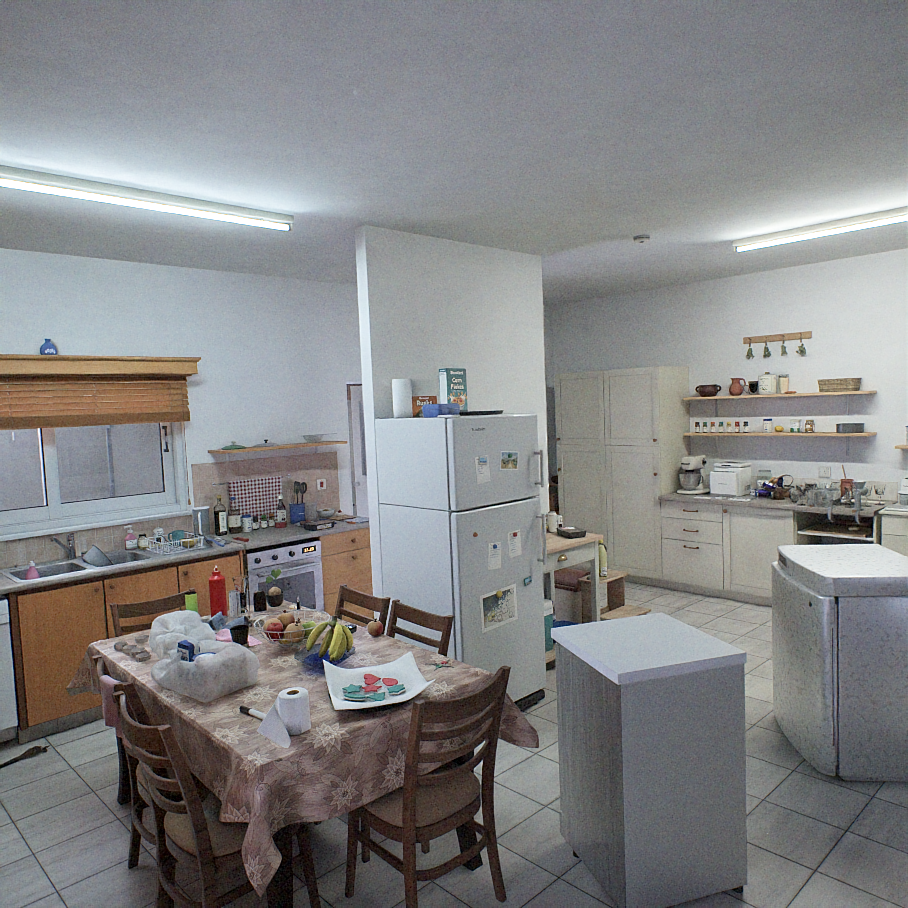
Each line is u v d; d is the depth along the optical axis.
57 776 3.692
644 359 7.348
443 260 4.650
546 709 4.253
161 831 2.521
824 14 2.054
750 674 4.654
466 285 4.800
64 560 4.611
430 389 4.597
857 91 2.597
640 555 6.899
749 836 2.959
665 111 2.709
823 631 3.294
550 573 5.390
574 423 7.340
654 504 6.746
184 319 5.218
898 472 5.773
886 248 5.584
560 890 2.680
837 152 3.261
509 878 2.760
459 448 3.786
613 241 4.933
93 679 3.378
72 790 3.546
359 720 2.425
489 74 2.344
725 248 5.329
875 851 2.831
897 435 5.757
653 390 6.651
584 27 2.071
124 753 3.367
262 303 5.647
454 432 3.759
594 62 2.290
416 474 3.992
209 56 2.151
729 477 6.350
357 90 2.422
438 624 3.235
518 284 5.163
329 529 5.401
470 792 2.560
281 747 2.254
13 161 2.952
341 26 2.012
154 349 5.074
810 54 2.295
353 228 4.283
